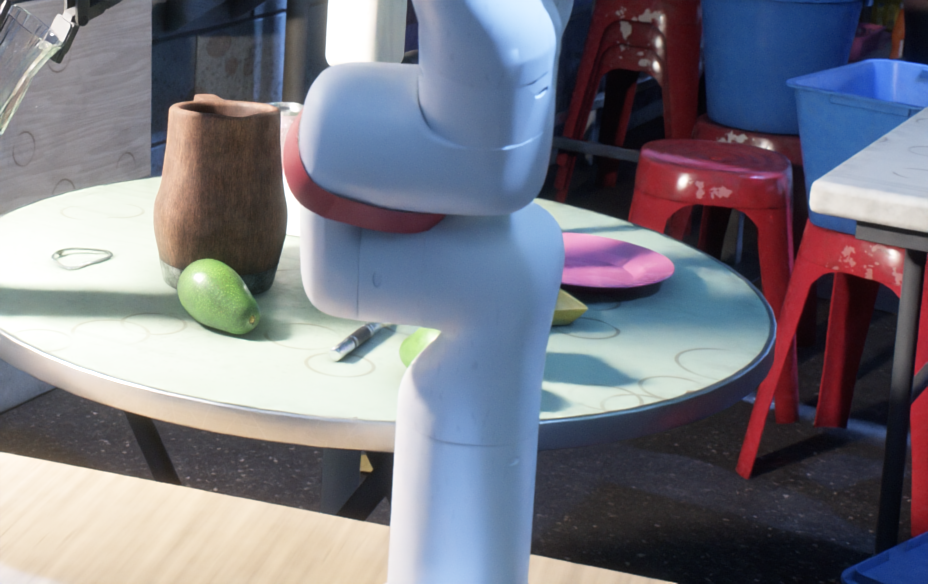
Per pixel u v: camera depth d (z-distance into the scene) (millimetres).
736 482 3328
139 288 1879
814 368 3899
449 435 1297
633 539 3091
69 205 2161
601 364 1715
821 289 4401
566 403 1620
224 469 3298
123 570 1439
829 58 4010
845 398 3569
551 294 1285
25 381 3547
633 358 1734
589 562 3005
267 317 1807
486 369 1283
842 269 3220
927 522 3142
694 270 2001
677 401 1636
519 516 1316
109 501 1556
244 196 1833
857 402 3720
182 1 3729
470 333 1287
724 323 1838
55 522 1515
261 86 4093
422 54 1193
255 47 4052
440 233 1282
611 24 4848
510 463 1303
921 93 3402
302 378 1654
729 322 1842
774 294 3594
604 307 1872
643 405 1621
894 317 4235
